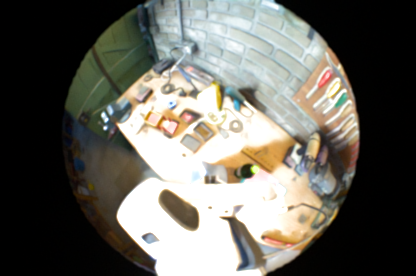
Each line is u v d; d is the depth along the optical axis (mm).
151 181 69
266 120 714
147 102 731
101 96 687
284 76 439
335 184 424
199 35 527
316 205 522
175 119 643
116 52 576
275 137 680
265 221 116
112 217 1125
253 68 527
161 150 635
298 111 525
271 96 592
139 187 62
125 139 1302
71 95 317
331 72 184
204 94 463
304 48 256
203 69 776
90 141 1509
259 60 465
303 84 391
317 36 137
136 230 57
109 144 1521
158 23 544
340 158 413
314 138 430
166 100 737
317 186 520
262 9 215
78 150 1311
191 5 333
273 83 518
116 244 716
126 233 1065
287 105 556
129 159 1472
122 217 61
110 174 1371
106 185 1303
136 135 656
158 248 53
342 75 137
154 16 473
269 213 114
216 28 434
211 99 460
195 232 56
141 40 712
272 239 441
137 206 57
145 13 422
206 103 467
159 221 54
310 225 465
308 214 506
